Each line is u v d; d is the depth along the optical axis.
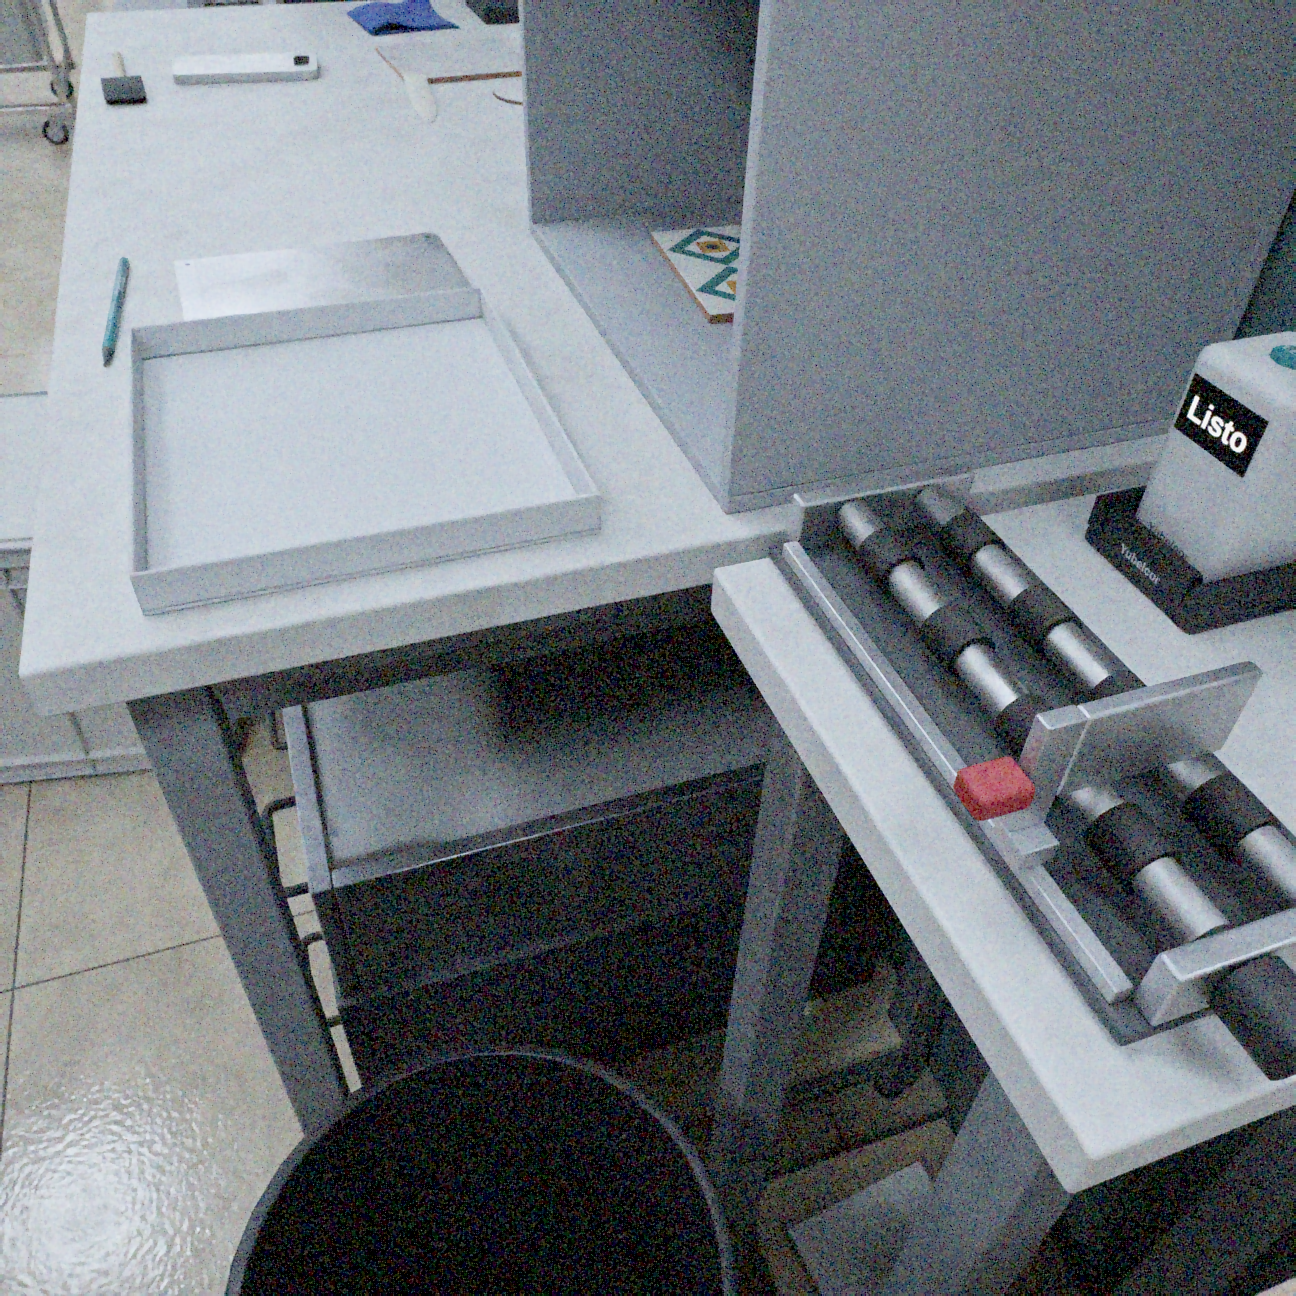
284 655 0.533
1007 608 0.496
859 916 1.134
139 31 1.330
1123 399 0.644
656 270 0.812
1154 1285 0.838
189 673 0.521
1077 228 0.553
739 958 0.767
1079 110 0.510
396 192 0.950
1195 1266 0.786
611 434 0.659
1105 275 0.579
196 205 0.914
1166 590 0.539
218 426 0.647
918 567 0.506
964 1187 0.502
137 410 0.633
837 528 0.556
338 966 0.906
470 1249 0.948
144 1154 1.214
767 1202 1.060
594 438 0.655
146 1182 1.192
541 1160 0.861
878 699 0.481
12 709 1.519
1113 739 0.382
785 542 0.563
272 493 0.597
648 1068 1.159
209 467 0.614
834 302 0.533
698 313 0.759
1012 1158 0.453
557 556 0.567
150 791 1.602
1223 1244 0.752
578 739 0.986
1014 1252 0.516
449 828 0.924
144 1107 1.254
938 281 0.546
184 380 0.687
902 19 0.455
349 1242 0.803
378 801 0.914
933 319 0.560
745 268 0.508
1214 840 0.403
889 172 0.498
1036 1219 0.489
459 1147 0.836
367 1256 0.837
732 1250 0.673
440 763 0.947
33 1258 1.133
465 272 0.829
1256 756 0.474
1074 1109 0.354
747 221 0.495
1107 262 0.574
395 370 0.704
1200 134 0.542
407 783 0.947
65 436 0.640
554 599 0.568
